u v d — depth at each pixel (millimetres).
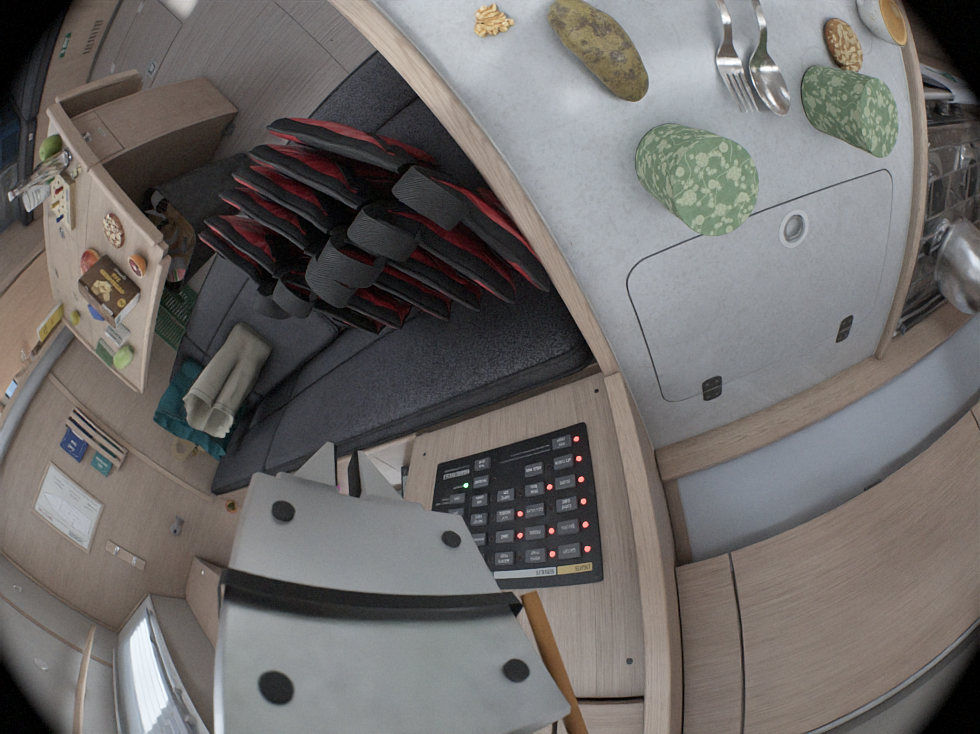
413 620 55
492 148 215
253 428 1241
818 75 84
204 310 904
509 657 54
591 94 184
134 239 406
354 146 186
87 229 333
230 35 438
